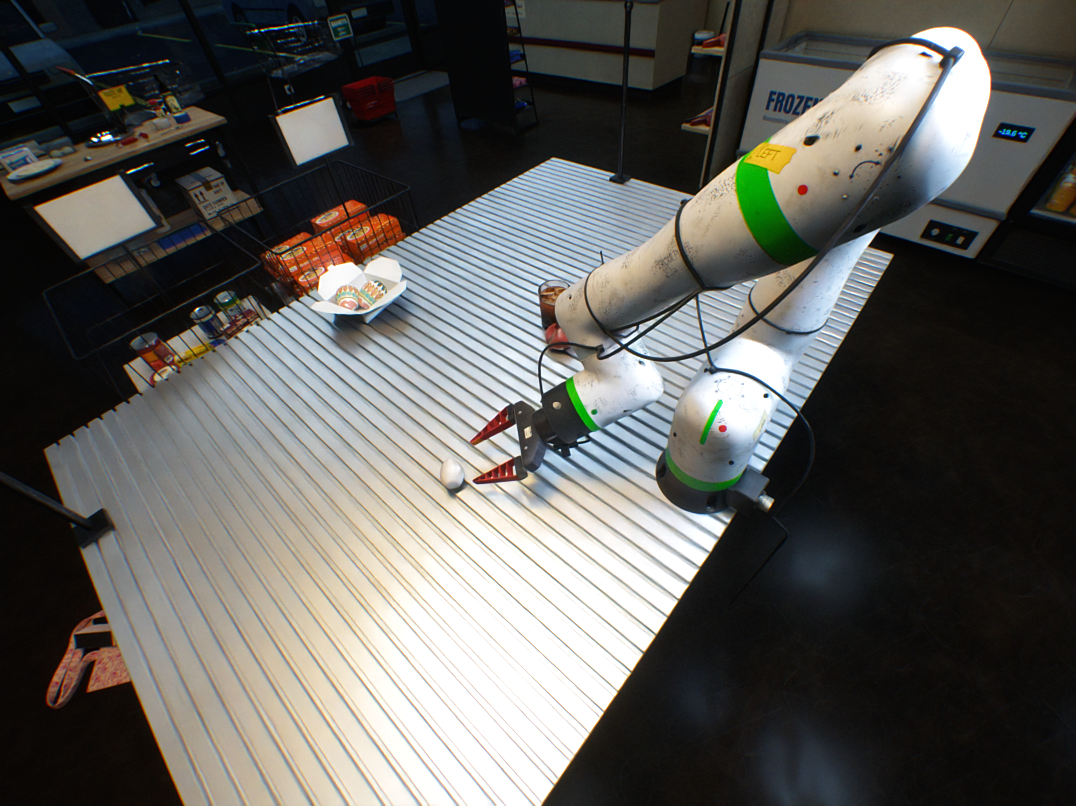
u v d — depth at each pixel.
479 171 3.750
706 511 0.782
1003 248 2.315
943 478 1.645
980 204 2.250
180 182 2.933
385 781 0.575
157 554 0.810
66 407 2.250
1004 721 1.162
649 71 4.469
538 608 0.708
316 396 1.065
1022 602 1.349
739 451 0.657
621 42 4.467
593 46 4.660
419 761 0.587
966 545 1.478
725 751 1.178
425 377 1.070
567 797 1.141
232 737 0.616
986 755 1.120
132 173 2.503
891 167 0.316
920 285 2.388
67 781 1.216
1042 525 1.498
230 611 0.746
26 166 2.381
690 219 0.476
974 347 2.065
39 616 1.539
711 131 2.785
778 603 1.413
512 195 1.650
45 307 2.918
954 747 1.138
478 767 0.579
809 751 1.162
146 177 4.070
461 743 0.598
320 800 0.565
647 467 0.861
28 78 3.606
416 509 0.851
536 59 5.225
